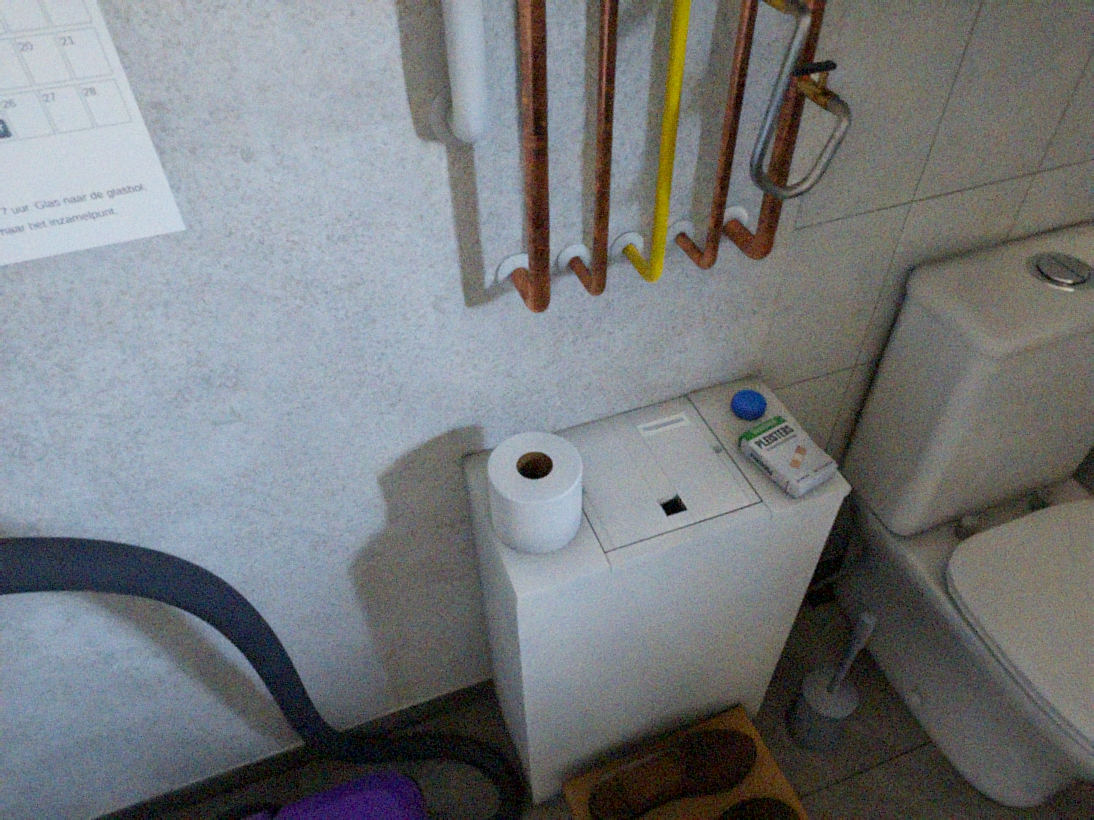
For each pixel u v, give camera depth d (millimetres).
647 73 755
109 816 1297
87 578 586
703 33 748
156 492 886
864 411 1236
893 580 1345
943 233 1065
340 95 668
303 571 1068
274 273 757
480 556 1119
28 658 993
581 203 828
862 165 930
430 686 1404
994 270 1057
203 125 646
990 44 877
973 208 1053
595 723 1211
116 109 612
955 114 928
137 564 622
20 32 558
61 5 556
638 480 992
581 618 972
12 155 608
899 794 1366
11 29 555
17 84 578
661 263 817
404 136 712
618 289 927
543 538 893
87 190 644
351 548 1072
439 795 1377
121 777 1249
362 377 880
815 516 1010
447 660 1364
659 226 784
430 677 1382
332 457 946
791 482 955
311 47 635
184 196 679
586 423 1070
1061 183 1083
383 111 690
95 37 576
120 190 653
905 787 1374
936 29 837
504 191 786
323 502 992
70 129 610
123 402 794
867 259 1046
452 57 635
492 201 789
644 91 766
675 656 1149
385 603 1186
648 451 1027
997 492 1250
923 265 1072
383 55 659
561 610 941
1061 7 877
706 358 1068
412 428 961
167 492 892
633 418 1069
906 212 1012
